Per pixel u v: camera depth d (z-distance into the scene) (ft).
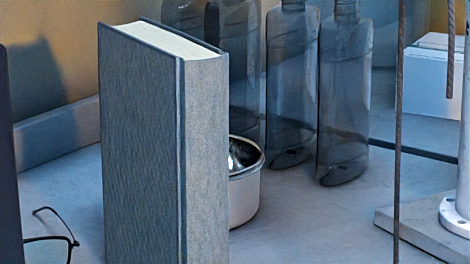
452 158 4.740
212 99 3.279
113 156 3.653
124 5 5.029
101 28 3.585
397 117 2.987
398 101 2.967
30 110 4.719
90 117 4.812
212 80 3.264
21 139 4.539
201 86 3.254
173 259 3.449
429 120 5.124
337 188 4.434
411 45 5.296
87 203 4.302
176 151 3.334
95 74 4.970
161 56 3.317
